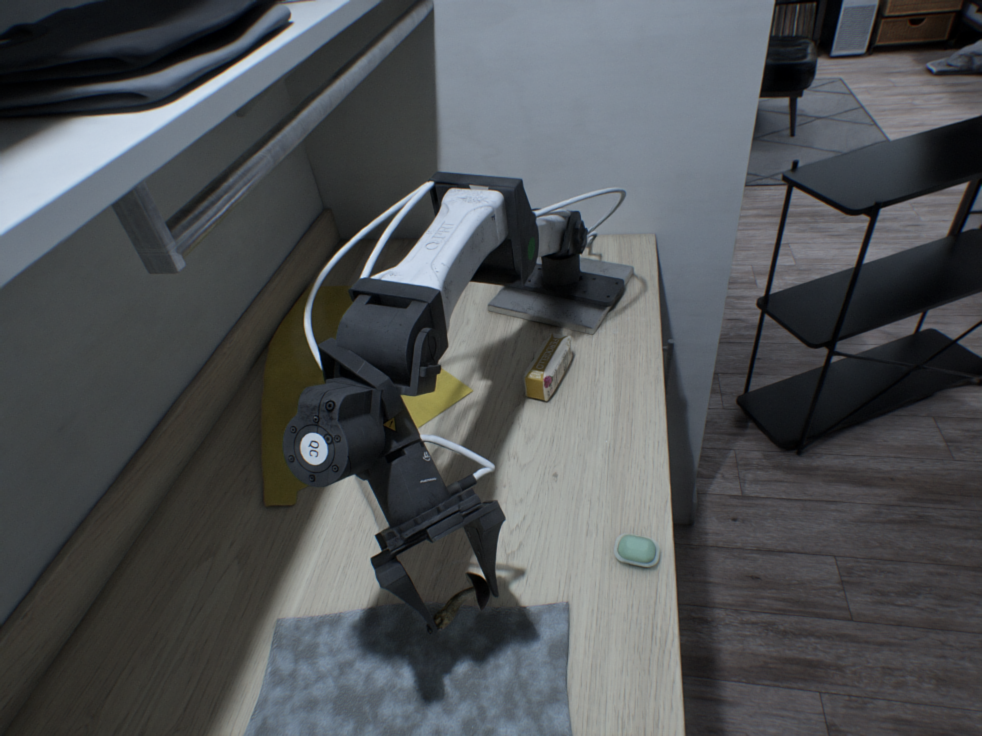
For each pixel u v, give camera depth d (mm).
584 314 978
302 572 698
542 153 1105
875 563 1588
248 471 825
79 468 697
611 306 1009
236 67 486
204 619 668
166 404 830
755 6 907
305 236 1168
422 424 852
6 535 615
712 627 1512
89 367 707
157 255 417
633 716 548
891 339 2208
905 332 2228
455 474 780
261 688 599
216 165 919
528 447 800
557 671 579
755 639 1479
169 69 431
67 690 625
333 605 663
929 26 4310
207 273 906
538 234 728
